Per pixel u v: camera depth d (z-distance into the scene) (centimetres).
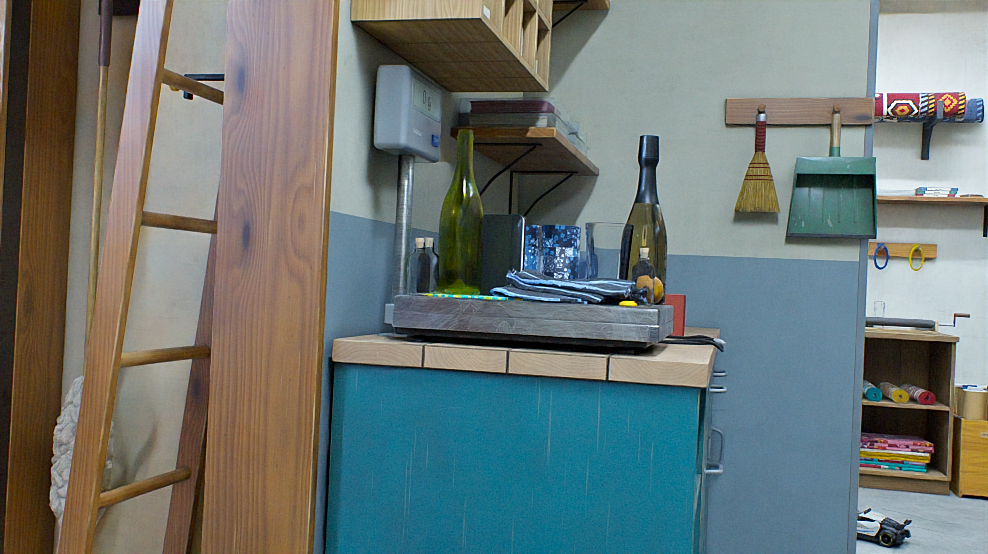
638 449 151.8
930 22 546.6
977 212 538.7
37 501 216.1
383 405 162.3
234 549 164.0
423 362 160.0
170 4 173.5
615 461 152.6
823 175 281.2
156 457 216.4
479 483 158.0
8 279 204.5
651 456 151.3
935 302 543.0
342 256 169.7
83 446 174.5
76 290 222.3
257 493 163.2
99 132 211.6
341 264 169.4
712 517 288.6
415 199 207.1
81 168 222.6
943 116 518.6
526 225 186.2
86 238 221.9
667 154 294.0
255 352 163.8
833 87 282.7
